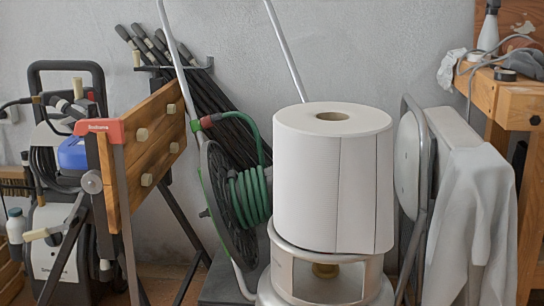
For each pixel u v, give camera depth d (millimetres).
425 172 1190
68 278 1537
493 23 1388
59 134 1449
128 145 1192
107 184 1105
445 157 1113
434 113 1316
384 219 891
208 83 1648
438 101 1613
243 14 1593
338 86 1635
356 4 1542
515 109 1016
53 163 1668
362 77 1617
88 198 1237
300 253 914
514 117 1021
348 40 1582
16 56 1734
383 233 895
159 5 1475
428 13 1526
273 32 1601
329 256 900
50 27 1684
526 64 1126
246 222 1343
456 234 950
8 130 1838
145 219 1901
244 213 1287
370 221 878
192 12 1609
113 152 1091
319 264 1029
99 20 1655
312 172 860
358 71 1611
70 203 1572
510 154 1644
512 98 1009
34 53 1720
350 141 830
